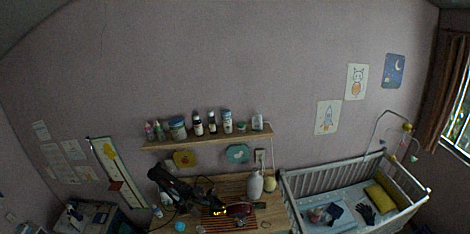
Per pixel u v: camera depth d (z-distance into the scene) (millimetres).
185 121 1085
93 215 1337
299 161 1328
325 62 942
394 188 1182
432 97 1011
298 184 1473
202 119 1087
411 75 981
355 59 930
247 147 1175
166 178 894
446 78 739
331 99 1072
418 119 1232
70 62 785
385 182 1319
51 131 1015
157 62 884
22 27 469
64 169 1236
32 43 628
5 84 693
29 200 1015
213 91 1001
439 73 866
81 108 959
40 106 886
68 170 1244
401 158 1508
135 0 685
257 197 1128
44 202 1238
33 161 1167
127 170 1267
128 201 1465
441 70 775
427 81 1007
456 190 710
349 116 1150
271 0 755
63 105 924
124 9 699
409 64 931
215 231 944
